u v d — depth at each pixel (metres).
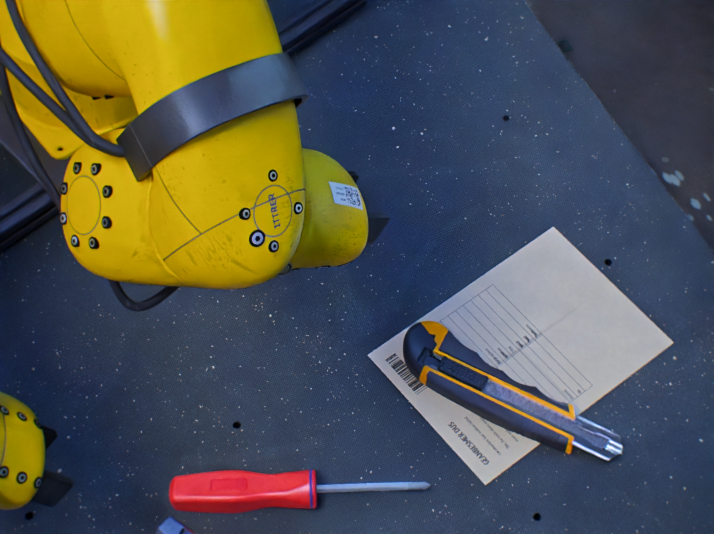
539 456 1.026
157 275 0.705
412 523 0.997
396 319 1.083
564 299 1.095
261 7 0.674
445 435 1.033
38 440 0.825
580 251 1.119
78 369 1.056
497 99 1.196
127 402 1.042
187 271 0.687
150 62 0.648
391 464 1.020
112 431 1.030
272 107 0.677
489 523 0.999
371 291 1.096
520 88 1.203
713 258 1.117
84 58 0.678
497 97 1.198
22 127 0.747
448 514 1.001
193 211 0.665
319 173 0.790
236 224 0.670
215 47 0.653
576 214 1.137
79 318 1.078
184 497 0.983
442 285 1.100
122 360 1.060
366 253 1.114
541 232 1.127
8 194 1.136
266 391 1.049
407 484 0.993
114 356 1.062
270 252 0.683
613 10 2.392
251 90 0.658
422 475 1.016
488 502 1.007
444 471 1.018
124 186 0.695
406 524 0.997
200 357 1.063
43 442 0.829
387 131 1.176
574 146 1.172
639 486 1.015
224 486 0.985
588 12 2.388
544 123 1.184
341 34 1.230
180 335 1.072
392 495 1.008
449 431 1.035
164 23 0.645
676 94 2.300
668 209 1.141
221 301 1.089
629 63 2.332
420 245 1.118
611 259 1.115
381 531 0.994
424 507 1.004
